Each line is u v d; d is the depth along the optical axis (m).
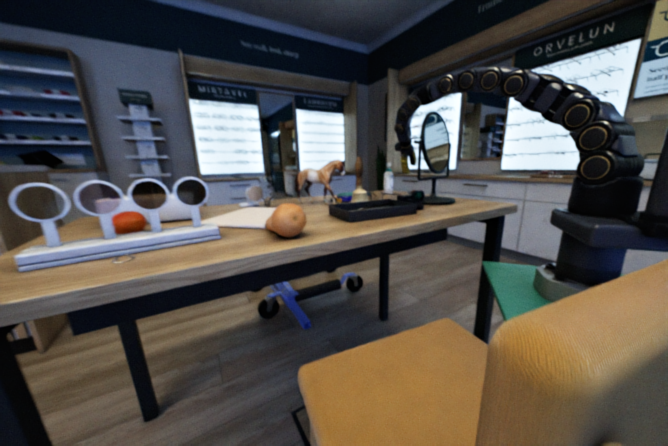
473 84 0.634
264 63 3.390
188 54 2.959
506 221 2.308
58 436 0.876
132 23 2.669
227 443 0.842
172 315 1.581
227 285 0.596
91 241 0.412
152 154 2.643
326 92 3.664
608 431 0.103
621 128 0.459
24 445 0.322
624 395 0.101
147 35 2.747
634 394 0.107
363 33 3.645
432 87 0.710
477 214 0.716
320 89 3.591
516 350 0.103
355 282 1.792
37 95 2.266
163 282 0.349
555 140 2.184
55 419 0.936
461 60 2.612
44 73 2.269
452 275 2.053
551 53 2.125
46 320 1.332
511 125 2.456
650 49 1.691
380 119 4.126
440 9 2.967
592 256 0.492
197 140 3.118
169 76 2.910
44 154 2.370
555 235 2.007
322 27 3.462
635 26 1.727
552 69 2.131
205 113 2.976
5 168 1.217
